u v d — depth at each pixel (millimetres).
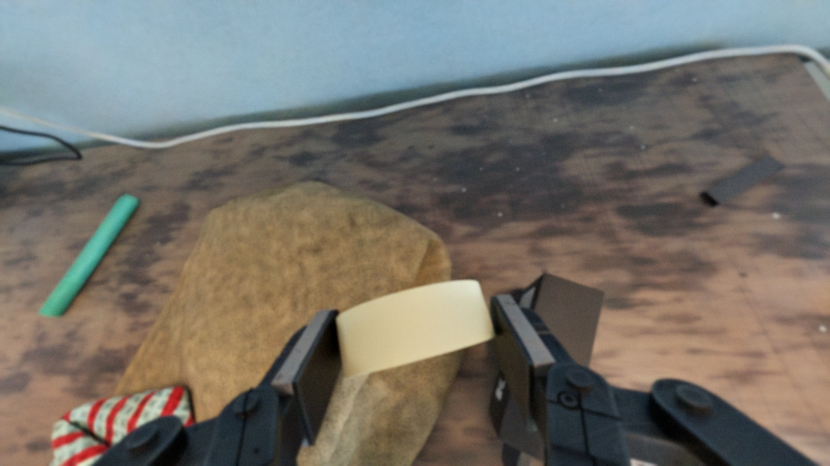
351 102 305
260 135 299
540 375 68
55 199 321
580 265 196
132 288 257
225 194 278
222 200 276
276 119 327
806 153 196
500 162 236
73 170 334
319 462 149
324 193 225
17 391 239
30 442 221
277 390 69
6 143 364
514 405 126
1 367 251
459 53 253
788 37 242
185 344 198
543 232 209
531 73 273
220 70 268
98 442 178
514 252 207
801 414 150
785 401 152
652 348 171
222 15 223
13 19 224
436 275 187
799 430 148
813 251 175
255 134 301
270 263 210
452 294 83
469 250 214
